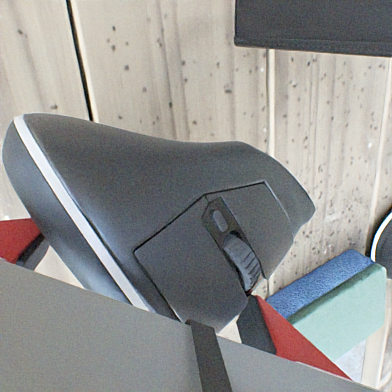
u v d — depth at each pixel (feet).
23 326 0.184
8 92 0.525
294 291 0.924
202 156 0.411
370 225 1.039
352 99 0.839
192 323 0.244
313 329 0.884
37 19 0.512
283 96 0.746
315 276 0.953
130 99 0.609
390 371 1.409
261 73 0.707
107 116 0.601
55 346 0.181
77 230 0.311
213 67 0.658
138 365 0.193
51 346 0.180
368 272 0.930
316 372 0.259
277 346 0.365
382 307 1.002
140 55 0.593
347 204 0.955
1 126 0.535
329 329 0.917
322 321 0.891
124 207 0.330
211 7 0.620
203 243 0.370
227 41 0.653
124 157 0.354
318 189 0.886
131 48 0.583
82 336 0.195
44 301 0.207
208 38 0.636
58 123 0.353
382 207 1.033
